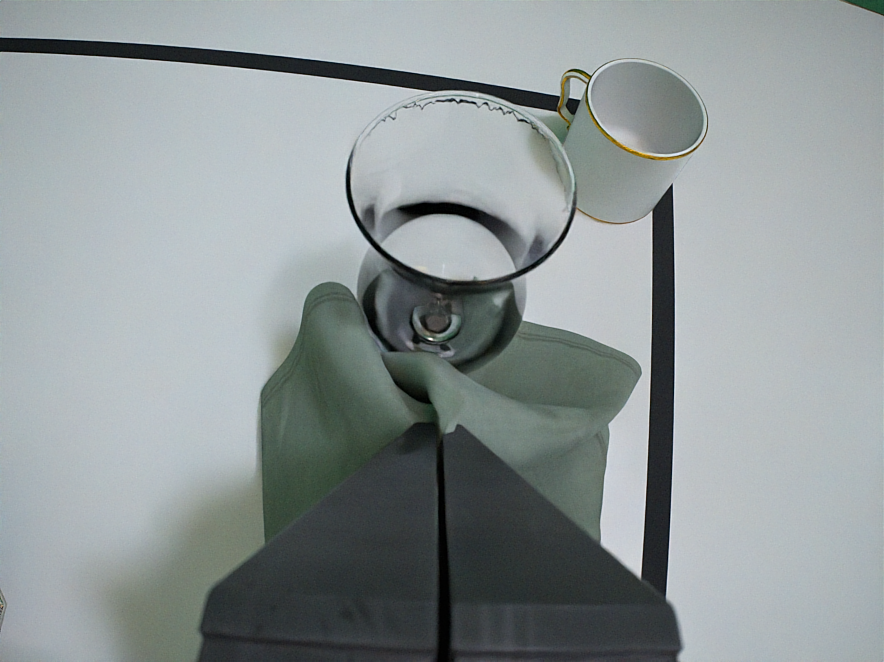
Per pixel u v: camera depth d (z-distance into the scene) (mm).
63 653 224
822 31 398
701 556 261
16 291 278
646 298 305
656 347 296
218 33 346
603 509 266
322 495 189
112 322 277
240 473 259
